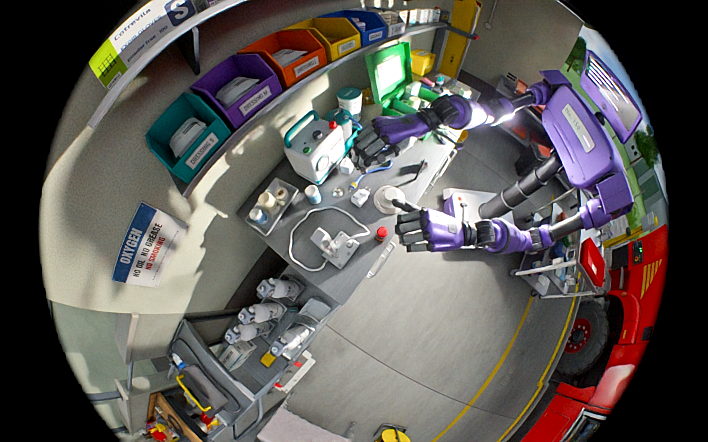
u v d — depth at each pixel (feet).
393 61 2.451
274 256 4.628
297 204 2.624
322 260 2.383
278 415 2.885
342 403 4.057
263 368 3.869
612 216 0.813
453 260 5.168
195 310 2.729
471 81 6.573
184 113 1.079
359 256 2.380
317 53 1.230
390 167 2.740
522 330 4.274
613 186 0.683
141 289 1.417
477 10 1.978
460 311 4.719
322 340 4.685
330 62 1.419
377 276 5.153
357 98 2.510
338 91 2.565
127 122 0.599
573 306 4.111
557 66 2.407
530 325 4.276
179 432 1.322
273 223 2.416
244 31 0.958
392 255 5.303
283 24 1.187
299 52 1.238
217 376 2.142
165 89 0.773
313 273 2.339
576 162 1.333
